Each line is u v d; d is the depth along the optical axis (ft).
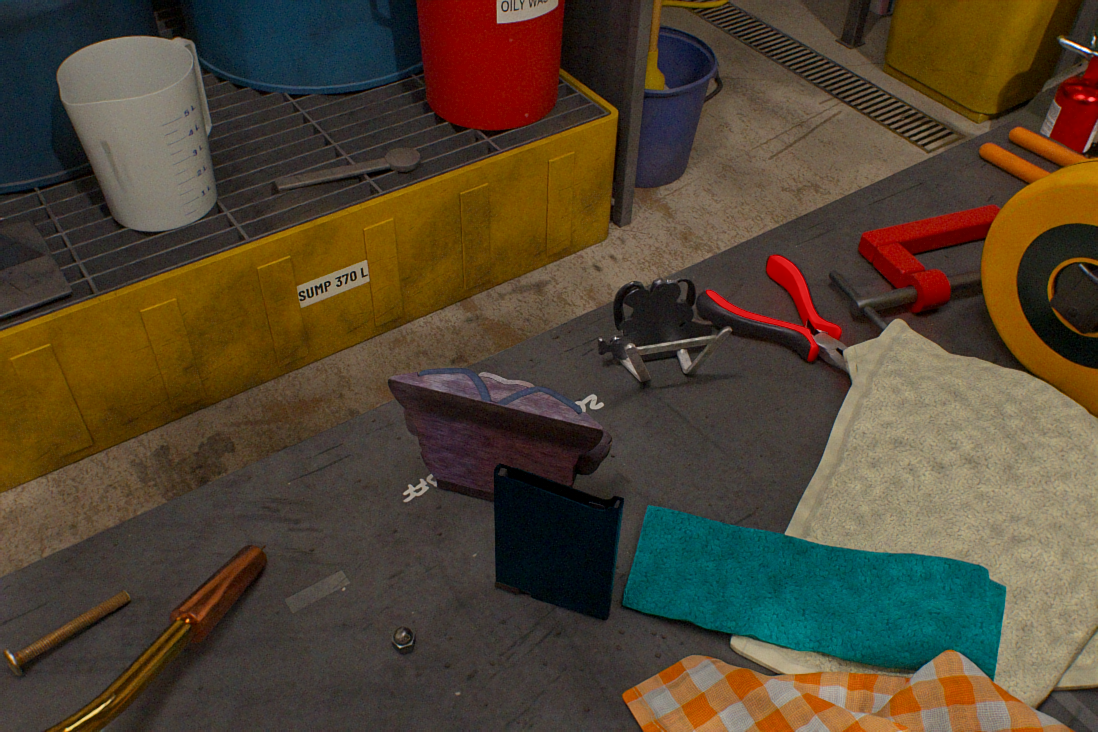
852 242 2.596
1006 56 7.940
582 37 6.817
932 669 1.627
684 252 7.110
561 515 1.630
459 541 1.912
